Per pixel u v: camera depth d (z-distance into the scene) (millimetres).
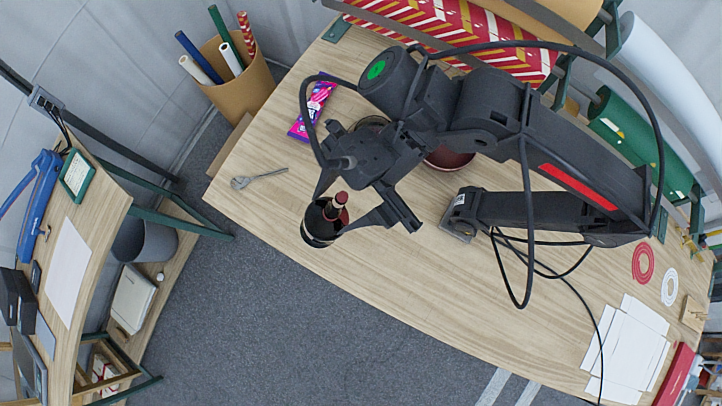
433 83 263
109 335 1310
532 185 682
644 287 602
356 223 368
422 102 260
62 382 511
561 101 495
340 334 1410
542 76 525
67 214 648
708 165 298
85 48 720
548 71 508
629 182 242
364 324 1419
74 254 619
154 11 942
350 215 675
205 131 1681
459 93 287
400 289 635
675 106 321
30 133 623
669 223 641
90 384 872
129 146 1225
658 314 575
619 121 478
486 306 620
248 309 1442
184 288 1467
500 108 231
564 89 500
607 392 532
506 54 535
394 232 664
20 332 459
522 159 224
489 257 646
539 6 363
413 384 1338
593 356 568
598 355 563
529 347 591
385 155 278
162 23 1026
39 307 573
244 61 1476
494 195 486
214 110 1712
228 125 1684
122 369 1229
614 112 475
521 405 1271
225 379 1349
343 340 1402
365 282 641
